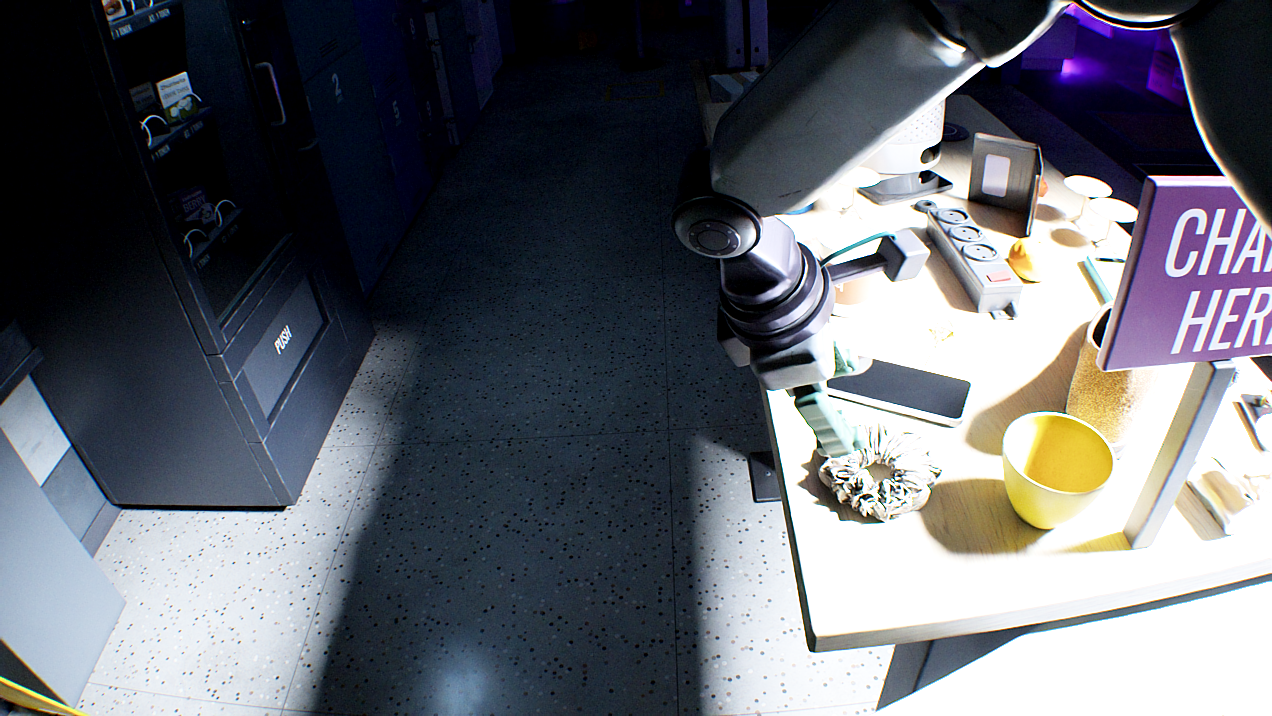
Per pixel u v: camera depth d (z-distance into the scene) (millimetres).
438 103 3716
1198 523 568
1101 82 4788
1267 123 188
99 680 1506
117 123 1282
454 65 4026
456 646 1609
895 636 550
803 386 468
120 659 1563
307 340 2124
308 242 2112
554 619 1659
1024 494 565
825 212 1116
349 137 2604
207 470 1852
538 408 2293
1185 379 728
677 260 2975
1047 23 230
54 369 1651
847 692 1439
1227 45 186
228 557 1852
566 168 3892
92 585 1586
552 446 2147
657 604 1674
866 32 267
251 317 1773
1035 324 839
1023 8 228
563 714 1456
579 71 5568
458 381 2439
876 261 445
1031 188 999
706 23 6723
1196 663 506
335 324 2275
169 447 1805
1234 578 539
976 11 240
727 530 1839
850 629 544
